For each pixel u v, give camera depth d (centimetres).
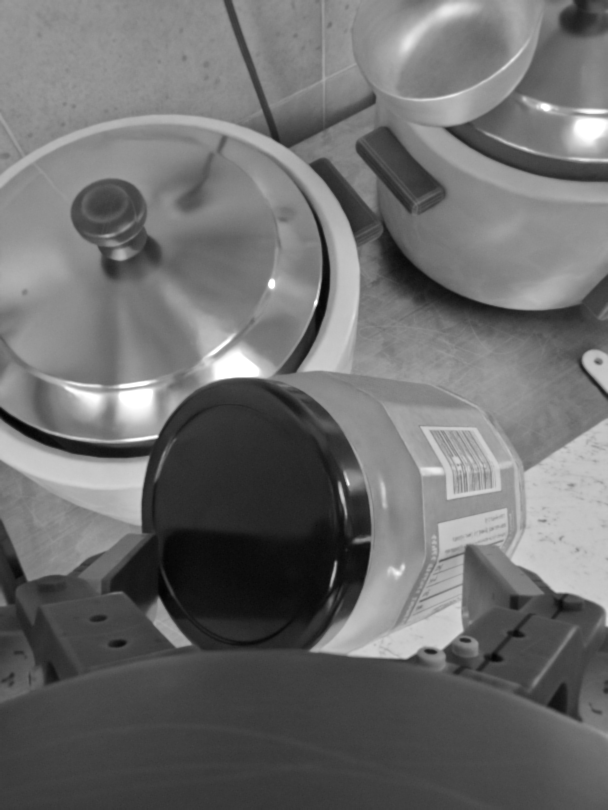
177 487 15.6
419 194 45.7
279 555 13.4
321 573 12.6
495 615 9.2
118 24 49.2
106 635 8.2
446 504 15.0
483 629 8.7
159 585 15.8
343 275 40.5
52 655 8.5
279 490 13.5
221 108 61.1
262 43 57.7
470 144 45.7
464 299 59.5
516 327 58.2
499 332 58.1
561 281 50.7
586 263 48.2
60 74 49.9
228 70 58.0
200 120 46.1
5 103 49.4
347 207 45.5
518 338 57.7
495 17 32.2
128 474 36.2
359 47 31.5
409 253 57.3
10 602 51.6
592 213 42.9
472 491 16.1
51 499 54.0
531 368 56.6
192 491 15.2
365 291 60.3
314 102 67.0
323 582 12.6
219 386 14.6
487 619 9.1
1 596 51.2
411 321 58.9
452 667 7.1
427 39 33.7
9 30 45.4
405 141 46.9
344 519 12.4
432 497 14.5
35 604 10.5
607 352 56.8
